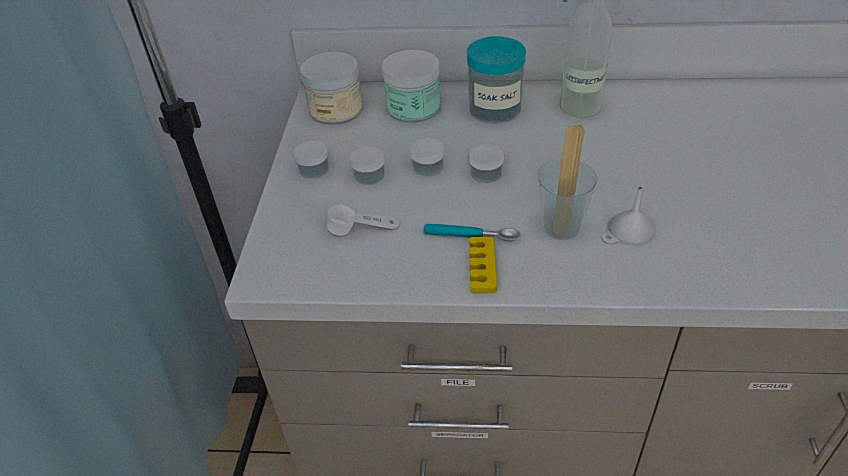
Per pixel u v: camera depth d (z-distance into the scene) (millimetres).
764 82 1219
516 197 1030
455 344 985
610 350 975
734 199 1005
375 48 1230
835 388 1006
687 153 1086
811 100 1173
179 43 1265
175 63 1294
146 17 1084
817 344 940
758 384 1009
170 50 1276
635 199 929
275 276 937
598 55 1090
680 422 1090
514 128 1154
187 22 1235
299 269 944
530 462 1203
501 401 1078
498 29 1193
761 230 957
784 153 1075
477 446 1176
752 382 1007
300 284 924
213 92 1333
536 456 1187
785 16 1165
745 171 1049
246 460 1590
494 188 1047
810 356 959
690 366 990
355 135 1161
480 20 1201
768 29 1165
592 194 1027
